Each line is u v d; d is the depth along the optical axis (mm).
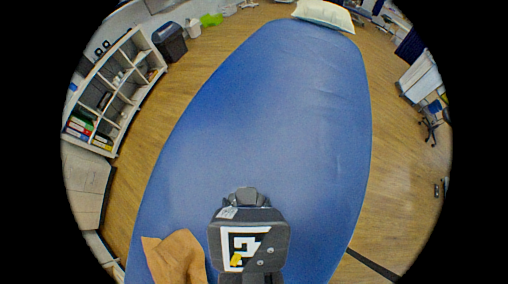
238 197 254
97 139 778
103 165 819
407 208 707
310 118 355
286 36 526
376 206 791
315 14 537
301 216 271
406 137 975
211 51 1581
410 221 645
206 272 224
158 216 279
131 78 1204
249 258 65
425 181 749
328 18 524
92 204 642
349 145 321
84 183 570
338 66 435
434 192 652
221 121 366
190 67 1484
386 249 611
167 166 331
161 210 286
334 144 325
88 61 417
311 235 252
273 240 68
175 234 243
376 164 921
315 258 228
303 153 323
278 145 333
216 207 288
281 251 68
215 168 322
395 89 1244
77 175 494
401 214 703
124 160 1082
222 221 67
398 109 1116
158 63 1337
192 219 278
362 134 330
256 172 314
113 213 854
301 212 274
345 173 297
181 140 355
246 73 427
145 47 1037
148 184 316
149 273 204
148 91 1427
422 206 658
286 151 327
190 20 1546
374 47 1690
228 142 343
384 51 1678
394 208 745
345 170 300
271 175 309
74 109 526
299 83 401
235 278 73
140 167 1042
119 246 711
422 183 752
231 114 371
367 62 1442
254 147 335
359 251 671
